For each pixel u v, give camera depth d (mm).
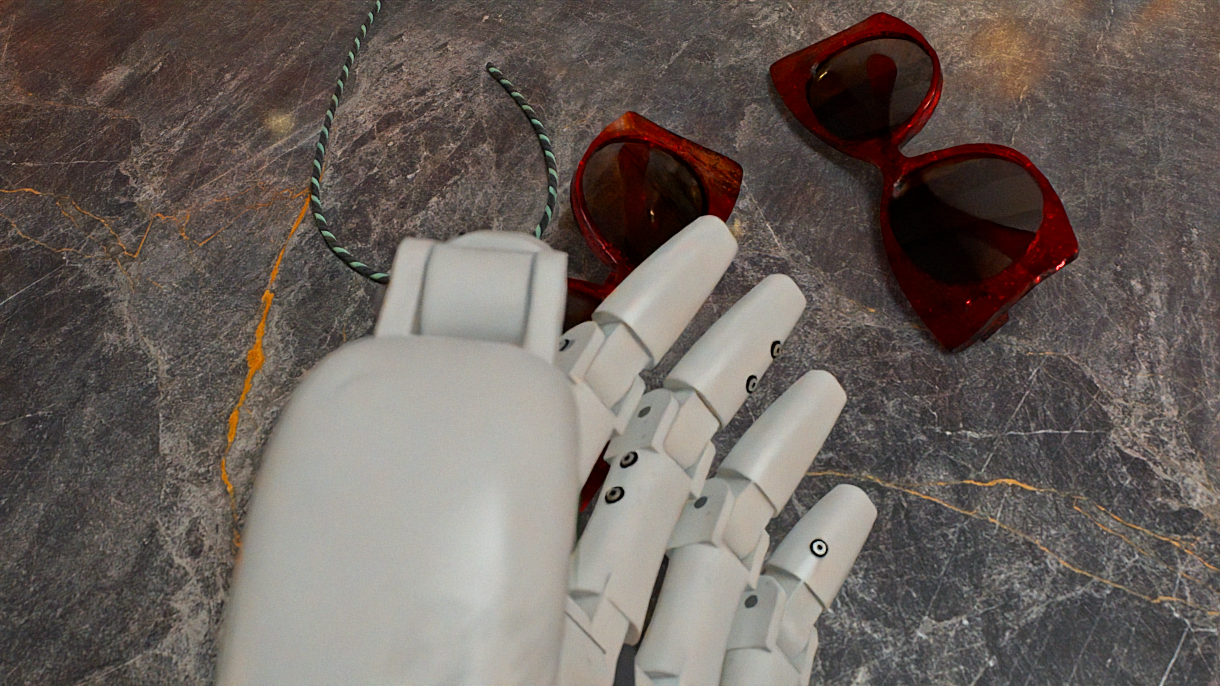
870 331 272
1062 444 244
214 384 273
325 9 407
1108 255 287
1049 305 275
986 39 366
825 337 272
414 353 57
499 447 51
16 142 355
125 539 240
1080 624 213
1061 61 353
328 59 381
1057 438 245
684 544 156
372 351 57
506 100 356
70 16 415
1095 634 211
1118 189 306
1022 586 219
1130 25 367
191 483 251
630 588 132
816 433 171
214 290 298
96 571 235
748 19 384
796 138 332
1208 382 254
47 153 350
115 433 263
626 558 134
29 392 274
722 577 150
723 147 331
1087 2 379
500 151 336
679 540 158
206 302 295
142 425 264
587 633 116
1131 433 245
